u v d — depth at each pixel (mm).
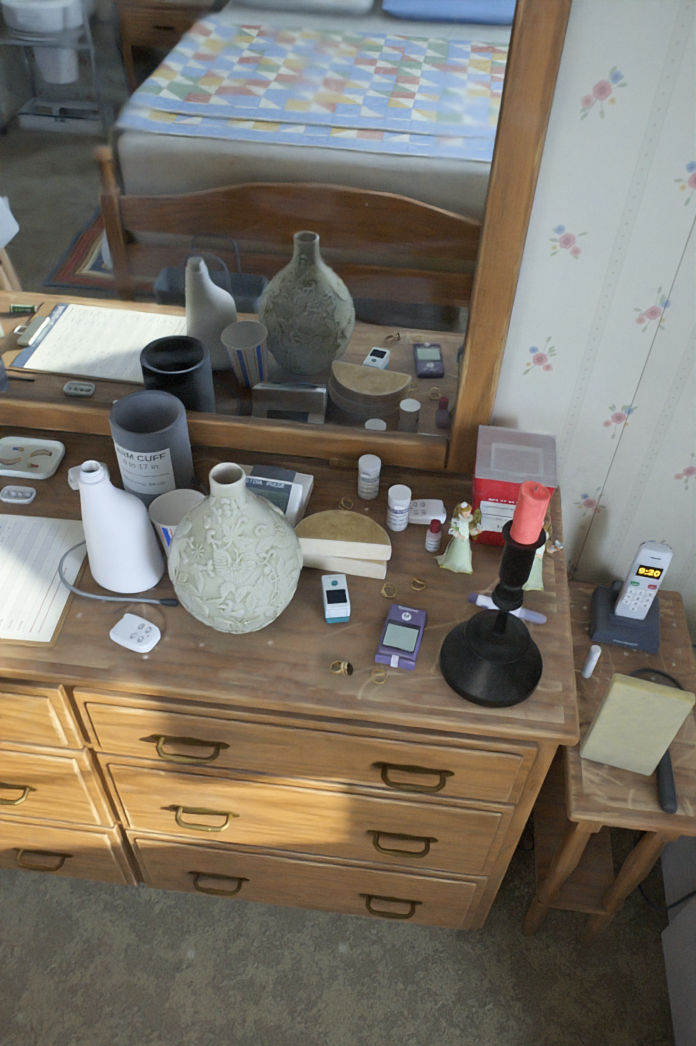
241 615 1006
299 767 1129
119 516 1040
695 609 1511
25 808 1335
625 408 1216
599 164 975
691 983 1253
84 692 1071
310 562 1167
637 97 919
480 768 1074
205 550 974
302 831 1274
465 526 1104
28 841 1433
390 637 1074
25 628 1080
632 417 1226
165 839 1373
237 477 974
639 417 1224
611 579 1480
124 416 1213
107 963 1544
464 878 1344
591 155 969
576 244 1047
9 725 1140
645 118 934
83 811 1317
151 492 1221
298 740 1077
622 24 871
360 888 1410
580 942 1598
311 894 1456
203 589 987
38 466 1291
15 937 1570
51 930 1580
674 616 1393
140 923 1595
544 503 844
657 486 1314
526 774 1083
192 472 1262
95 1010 1490
